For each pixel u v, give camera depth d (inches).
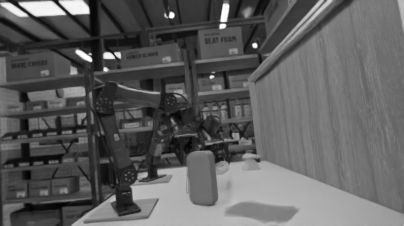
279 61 52.03
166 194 41.49
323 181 38.09
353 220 22.94
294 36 39.91
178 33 447.47
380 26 23.77
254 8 429.33
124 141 661.54
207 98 110.05
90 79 108.00
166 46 102.45
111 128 33.51
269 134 64.60
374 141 26.15
